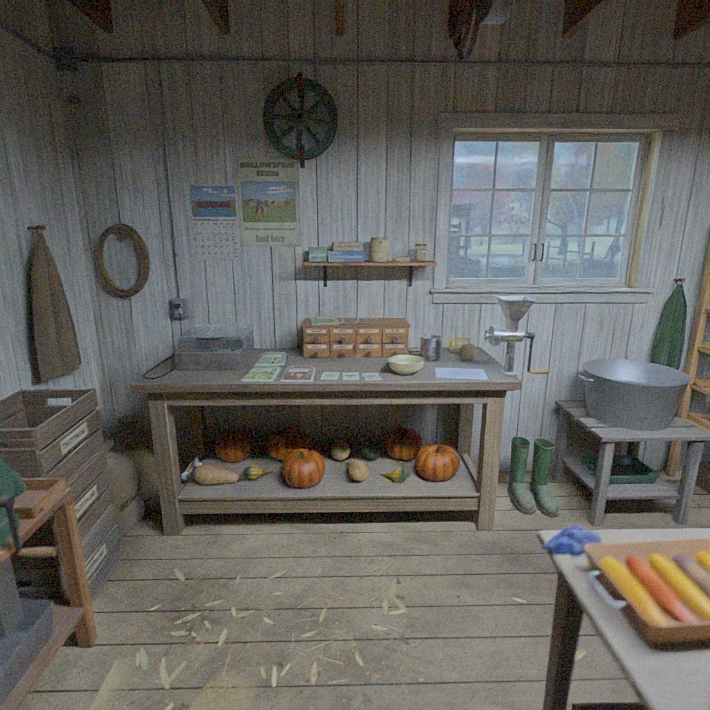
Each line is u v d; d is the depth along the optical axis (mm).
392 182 2665
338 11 2195
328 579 2173
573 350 2953
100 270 2690
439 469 2517
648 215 2737
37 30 2316
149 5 2411
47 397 2065
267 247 2742
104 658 1769
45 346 2243
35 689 1649
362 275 2798
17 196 2163
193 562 2284
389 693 1635
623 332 2930
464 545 2410
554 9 2460
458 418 2921
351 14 2443
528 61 2526
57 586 1810
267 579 2173
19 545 1361
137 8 2413
